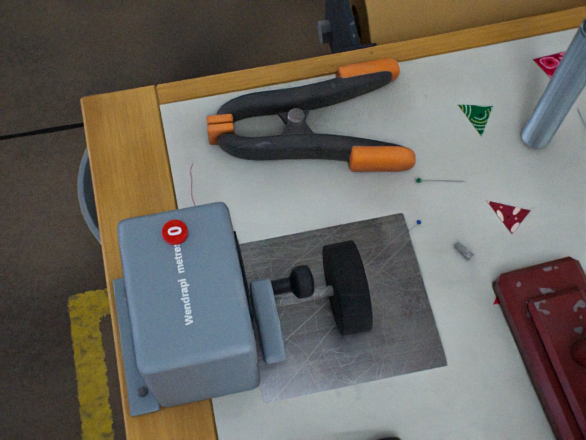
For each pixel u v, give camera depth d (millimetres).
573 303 601
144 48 1779
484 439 596
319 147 659
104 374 1518
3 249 1608
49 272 1591
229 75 707
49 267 1595
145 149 680
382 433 596
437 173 673
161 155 678
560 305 601
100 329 1550
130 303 518
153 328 511
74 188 1657
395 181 671
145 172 673
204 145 682
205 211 540
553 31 725
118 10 1814
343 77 681
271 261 642
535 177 672
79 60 1767
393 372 612
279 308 628
